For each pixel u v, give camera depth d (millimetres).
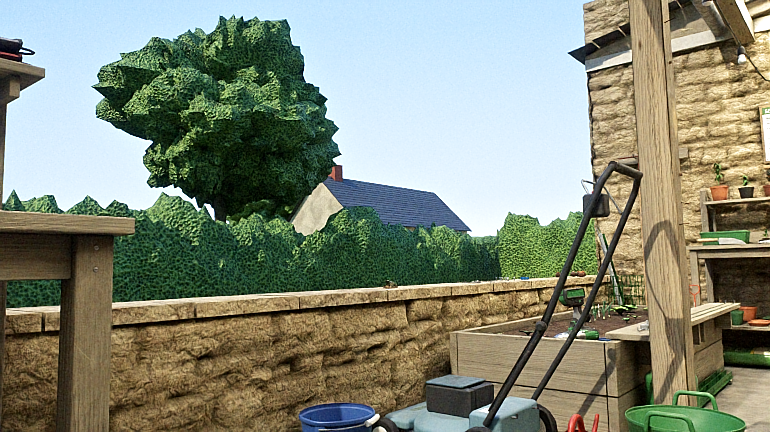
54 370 1402
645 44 2070
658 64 2038
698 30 4484
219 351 1789
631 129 4773
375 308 2369
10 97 1236
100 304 936
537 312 3511
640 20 2088
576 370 2202
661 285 1984
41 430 1380
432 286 2788
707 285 4272
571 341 2048
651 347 1993
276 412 1923
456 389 2059
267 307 1908
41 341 1385
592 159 4979
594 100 4981
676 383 1937
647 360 2262
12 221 822
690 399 1924
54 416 1409
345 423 1761
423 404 2333
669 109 2016
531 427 2026
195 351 1710
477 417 1922
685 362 1931
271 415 1907
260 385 1883
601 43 4944
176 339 1667
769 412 2621
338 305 2192
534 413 2053
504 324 2897
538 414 2076
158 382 1604
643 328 2264
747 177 4219
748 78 4266
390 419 2161
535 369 2307
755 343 4130
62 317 933
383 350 2376
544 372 2282
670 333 1958
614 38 4882
